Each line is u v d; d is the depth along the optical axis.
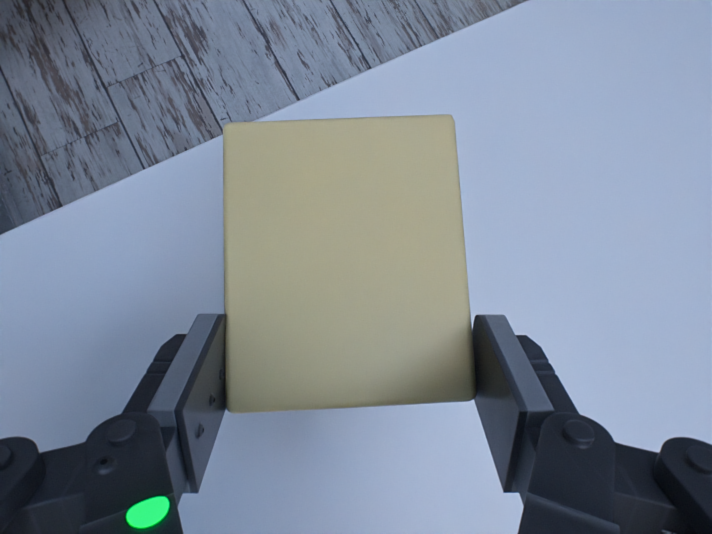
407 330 0.123
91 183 1.075
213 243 0.225
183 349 0.108
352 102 0.244
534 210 0.240
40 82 1.113
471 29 0.257
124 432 0.083
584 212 0.241
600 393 0.224
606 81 0.257
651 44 0.264
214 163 0.232
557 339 0.228
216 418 0.115
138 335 0.214
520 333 0.227
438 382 0.121
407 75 0.249
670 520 0.079
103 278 0.218
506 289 0.231
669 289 0.237
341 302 0.124
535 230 0.238
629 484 0.082
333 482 0.208
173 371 0.102
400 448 0.213
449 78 0.251
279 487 0.206
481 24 0.258
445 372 0.122
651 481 0.082
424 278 0.125
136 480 0.076
